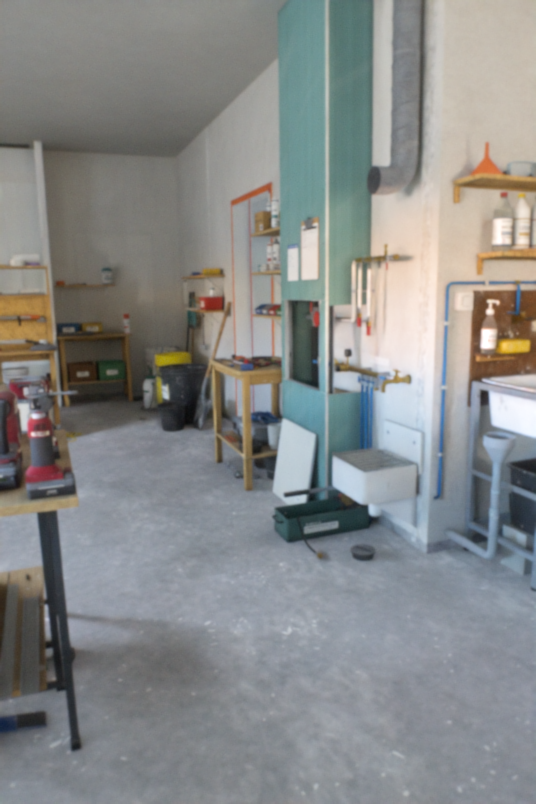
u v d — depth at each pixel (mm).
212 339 6378
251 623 2377
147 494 3905
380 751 1699
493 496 2621
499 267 2826
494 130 2683
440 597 2550
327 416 3299
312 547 3070
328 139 3019
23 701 1926
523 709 1855
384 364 3185
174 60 4166
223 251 5741
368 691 1959
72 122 5653
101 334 6981
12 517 3529
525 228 2687
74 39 3766
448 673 2042
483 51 2592
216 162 5716
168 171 7283
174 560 2944
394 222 2988
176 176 7314
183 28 3647
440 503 2946
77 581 2739
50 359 5595
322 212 3120
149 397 6647
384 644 2220
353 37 2971
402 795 1545
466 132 2632
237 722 1826
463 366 2850
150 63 4212
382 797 1540
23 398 5191
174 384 5805
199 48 3963
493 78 2634
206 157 6021
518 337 2919
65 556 3000
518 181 2580
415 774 1613
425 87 2662
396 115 2645
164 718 1846
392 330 3091
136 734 1779
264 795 1553
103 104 5126
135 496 3870
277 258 4310
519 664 2081
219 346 6144
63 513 3586
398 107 2632
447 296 2722
